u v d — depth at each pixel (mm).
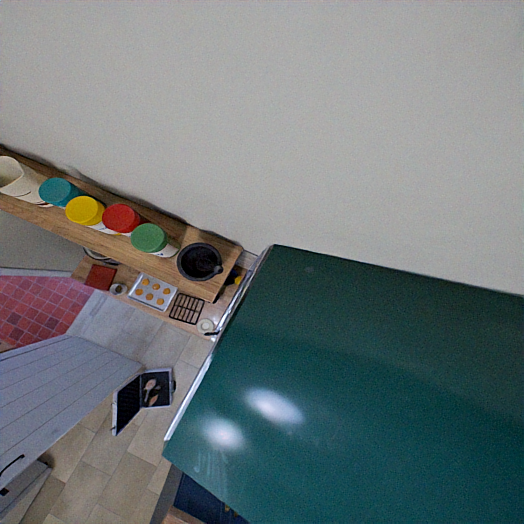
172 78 103
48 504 1676
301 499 183
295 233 250
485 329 168
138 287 1119
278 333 265
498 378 154
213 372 292
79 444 1758
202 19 73
